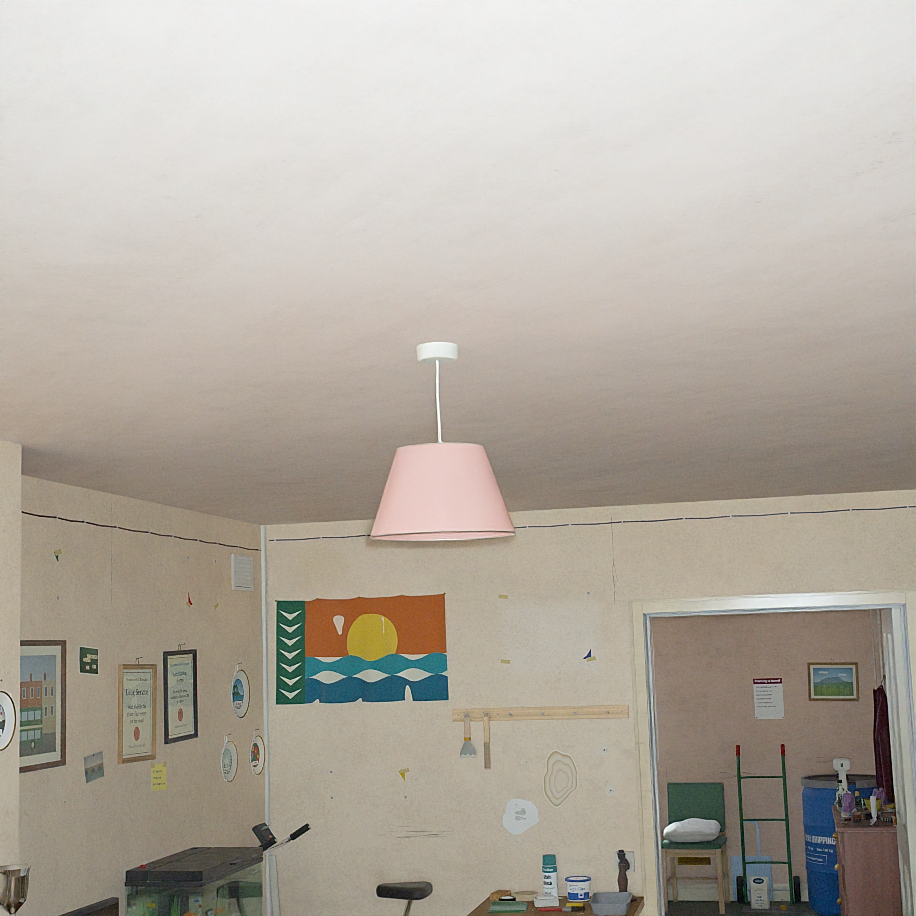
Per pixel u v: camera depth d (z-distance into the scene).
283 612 6.843
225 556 6.432
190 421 3.787
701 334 2.921
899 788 6.758
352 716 6.709
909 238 2.261
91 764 5.094
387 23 1.421
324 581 6.820
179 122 1.665
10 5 1.354
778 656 10.508
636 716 6.388
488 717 6.520
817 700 10.391
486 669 6.590
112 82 1.543
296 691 6.779
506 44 1.480
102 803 5.159
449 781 6.567
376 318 2.683
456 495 2.790
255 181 1.882
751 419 4.084
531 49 1.494
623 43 1.487
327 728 6.729
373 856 6.605
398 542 6.760
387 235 2.148
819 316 2.793
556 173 1.891
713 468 5.229
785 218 2.130
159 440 4.100
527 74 1.560
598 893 6.137
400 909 6.547
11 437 3.954
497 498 2.853
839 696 10.372
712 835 9.844
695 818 10.157
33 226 2.044
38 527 4.839
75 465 4.566
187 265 2.275
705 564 6.421
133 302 2.500
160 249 2.181
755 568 6.369
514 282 2.452
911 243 2.291
